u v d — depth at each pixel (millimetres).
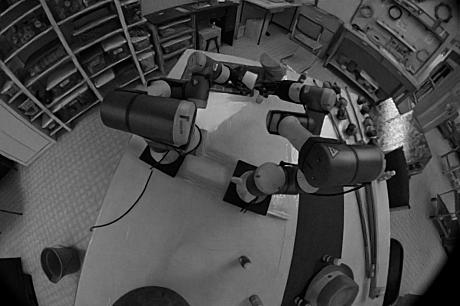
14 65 692
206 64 414
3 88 590
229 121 757
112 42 1277
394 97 1859
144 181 574
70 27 977
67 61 1169
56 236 794
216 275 398
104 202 502
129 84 1866
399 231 878
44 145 1183
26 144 969
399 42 1342
